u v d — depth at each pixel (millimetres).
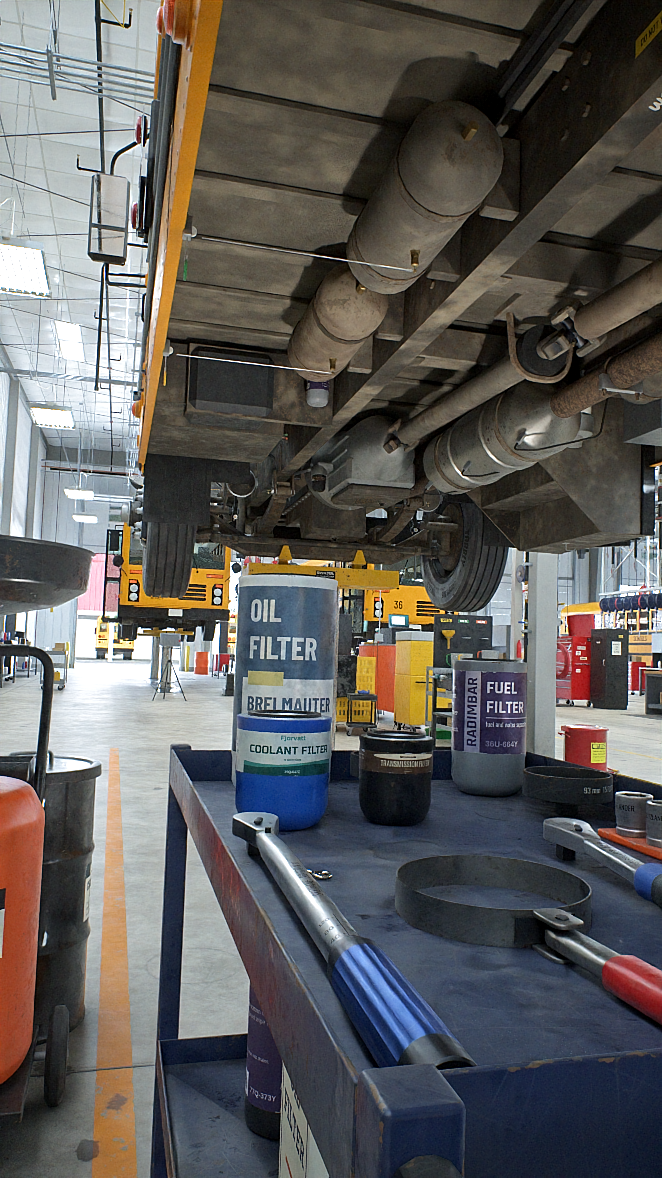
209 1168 834
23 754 2283
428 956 473
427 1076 249
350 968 379
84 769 2225
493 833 811
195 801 746
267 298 2986
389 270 2170
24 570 1563
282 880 536
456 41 1703
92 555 1778
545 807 963
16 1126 1752
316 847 728
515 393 3037
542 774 971
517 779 1021
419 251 2052
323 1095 287
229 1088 987
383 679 12343
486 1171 263
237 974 2612
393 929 517
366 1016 344
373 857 699
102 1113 1811
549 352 2533
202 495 4562
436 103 1802
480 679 1021
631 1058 278
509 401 3044
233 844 729
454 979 441
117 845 4240
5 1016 1590
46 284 9269
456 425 3539
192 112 1485
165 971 1046
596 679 18149
